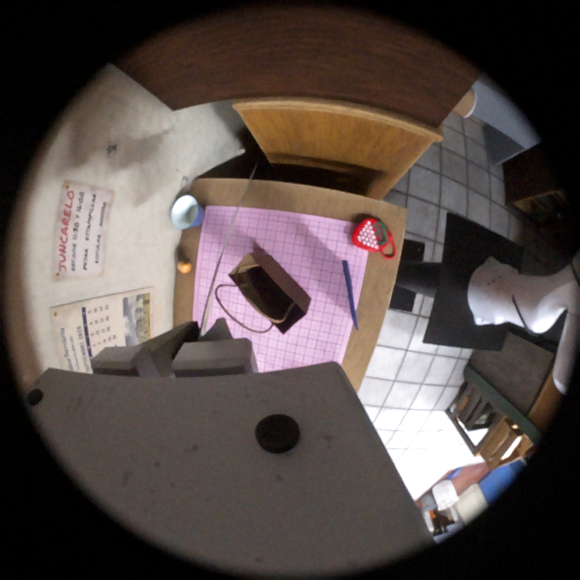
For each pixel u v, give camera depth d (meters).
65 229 0.189
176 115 0.336
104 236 0.284
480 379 1.044
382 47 0.116
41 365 0.151
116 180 0.269
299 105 0.288
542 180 0.522
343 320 0.498
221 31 0.110
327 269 0.487
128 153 0.268
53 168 0.123
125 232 0.340
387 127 0.298
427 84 0.152
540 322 0.171
